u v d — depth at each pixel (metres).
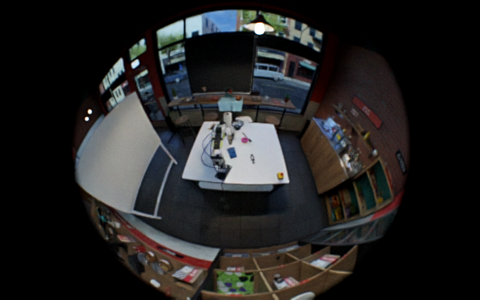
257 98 1.937
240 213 1.429
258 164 1.190
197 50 1.335
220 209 1.452
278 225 1.270
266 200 1.584
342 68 0.998
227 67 1.692
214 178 1.045
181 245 0.723
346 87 1.092
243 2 0.491
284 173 1.113
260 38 1.187
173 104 1.919
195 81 1.879
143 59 1.040
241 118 2.036
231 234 1.177
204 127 1.609
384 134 0.393
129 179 0.683
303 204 1.488
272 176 1.088
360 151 0.951
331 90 1.568
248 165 1.177
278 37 1.098
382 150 0.441
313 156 1.866
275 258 0.634
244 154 1.281
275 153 1.310
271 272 0.346
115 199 0.375
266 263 0.595
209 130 1.561
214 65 1.640
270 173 1.113
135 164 0.824
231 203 1.537
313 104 2.144
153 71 1.396
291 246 0.918
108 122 0.377
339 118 1.483
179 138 2.487
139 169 0.890
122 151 0.615
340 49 0.759
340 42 0.623
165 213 1.231
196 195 1.573
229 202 1.546
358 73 0.641
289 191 1.684
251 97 1.984
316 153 1.770
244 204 1.535
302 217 1.316
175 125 2.774
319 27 0.603
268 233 1.187
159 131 2.668
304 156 2.255
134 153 0.818
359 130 0.899
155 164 1.881
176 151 2.191
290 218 1.335
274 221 1.324
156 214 1.043
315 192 1.622
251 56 1.506
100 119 0.604
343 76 1.067
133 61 0.925
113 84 1.042
